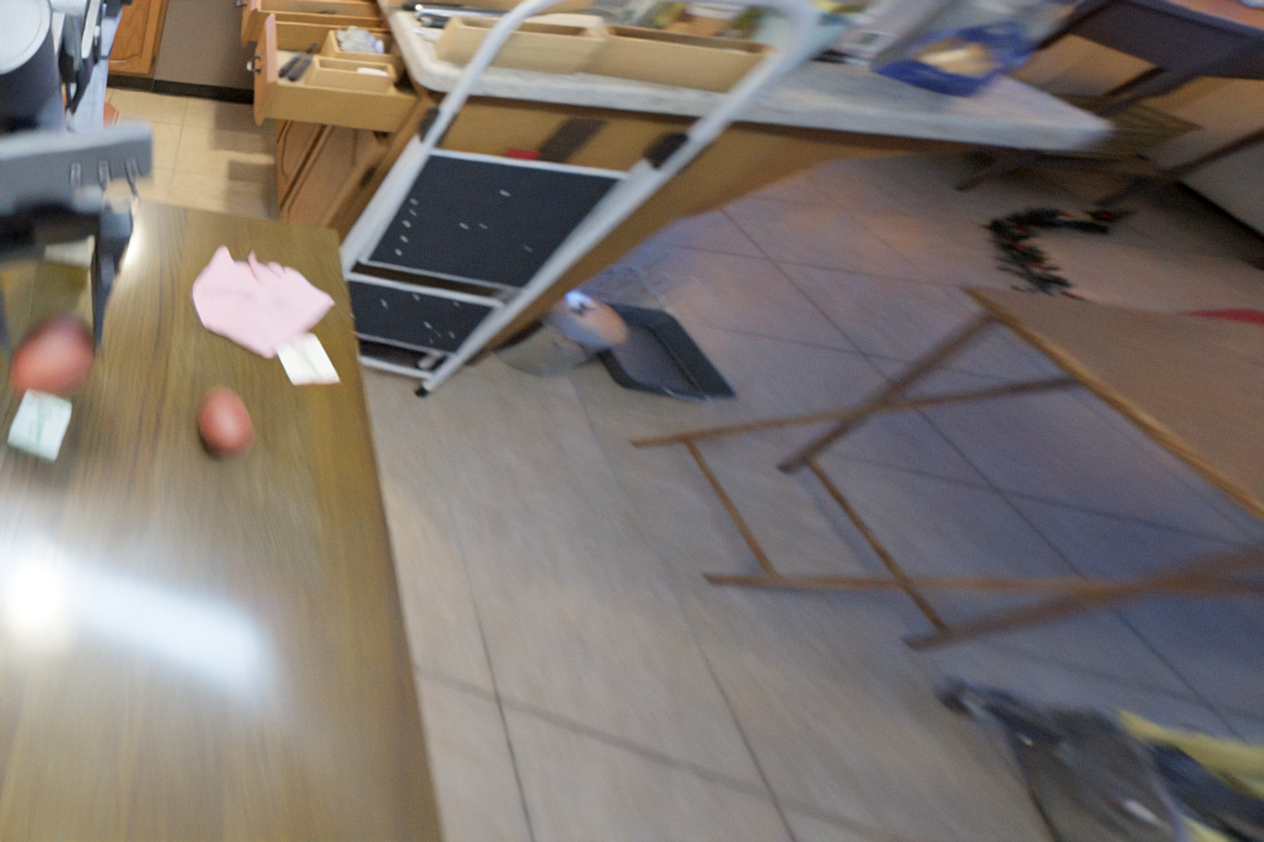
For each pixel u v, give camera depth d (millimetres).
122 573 468
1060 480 1208
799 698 964
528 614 1074
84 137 209
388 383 1470
